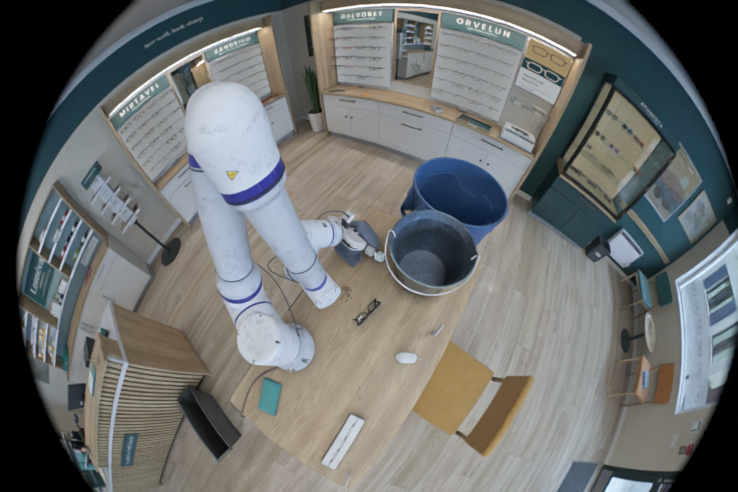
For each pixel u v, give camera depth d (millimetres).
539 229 2022
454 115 1708
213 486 746
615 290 1669
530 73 1006
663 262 991
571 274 1768
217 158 174
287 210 338
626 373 1148
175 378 894
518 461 991
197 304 1560
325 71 1827
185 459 810
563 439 1001
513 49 893
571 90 734
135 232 1374
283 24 1366
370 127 2254
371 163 2385
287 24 1370
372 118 2122
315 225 648
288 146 2625
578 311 1575
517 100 1348
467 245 756
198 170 252
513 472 944
